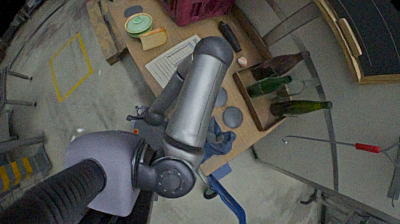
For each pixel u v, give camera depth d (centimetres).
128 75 114.1
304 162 82.1
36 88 75.3
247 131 65.7
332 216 196.7
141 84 119.3
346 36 17.9
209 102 26.1
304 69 46.9
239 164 157.8
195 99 24.9
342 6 12.8
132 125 101.5
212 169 64.0
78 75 96.8
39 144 89.4
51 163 98.6
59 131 99.0
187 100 25.0
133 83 117.0
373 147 28.1
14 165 41.2
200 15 46.6
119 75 111.5
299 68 48.9
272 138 104.6
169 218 146.3
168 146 24.9
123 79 113.4
